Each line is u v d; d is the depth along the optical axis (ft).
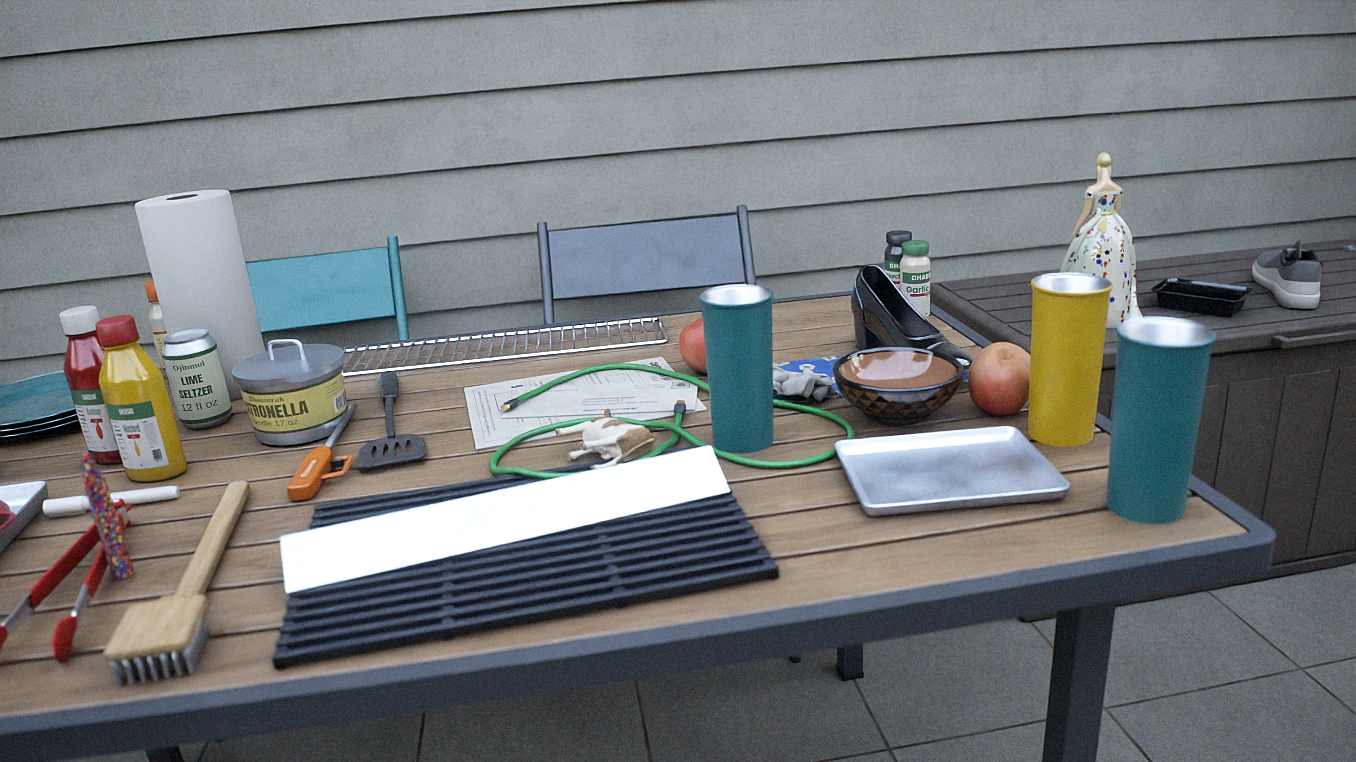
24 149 6.054
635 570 2.639
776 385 3.798
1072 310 3.081
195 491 3.402
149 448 3.444
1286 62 7.228
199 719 2.248
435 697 2.329
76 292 6.410
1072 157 7.207
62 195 6.166
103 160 6.149
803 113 6.774
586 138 6.594
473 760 5.336
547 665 2.348
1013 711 5.402
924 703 5.528
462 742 5.482
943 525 2.824
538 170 6.638
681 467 3.052
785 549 2.760
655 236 6.451
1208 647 5.786
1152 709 5.317
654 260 6.420
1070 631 2.920
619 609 2.530
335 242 6.557
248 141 6.261
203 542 2.922
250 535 3.058
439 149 6.464
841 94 6.779
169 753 5.218
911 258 4.494
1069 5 6.816
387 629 2.459
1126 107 7.128
